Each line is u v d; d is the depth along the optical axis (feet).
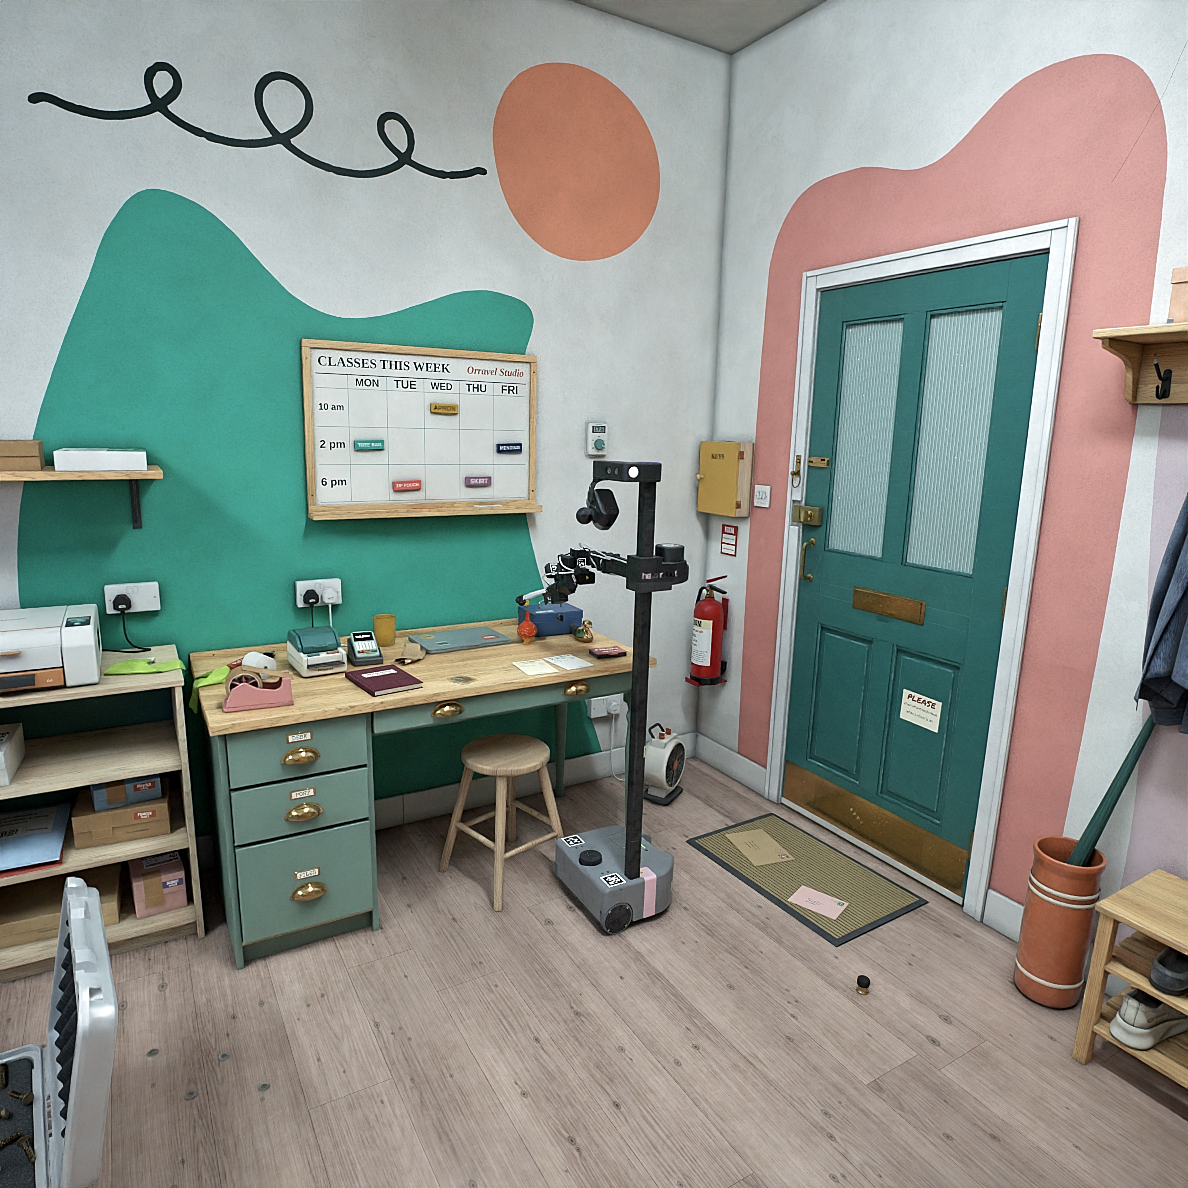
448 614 9.657
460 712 7.607
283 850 7.031
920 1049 6.339
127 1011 6.510
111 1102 5.608
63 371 7.217
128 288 7.356
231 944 7.426
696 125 10.152
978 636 7.917
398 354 8.727
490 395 9.367
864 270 8.674
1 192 6.734
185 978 6.938
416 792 9.833
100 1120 4.225
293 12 7.608
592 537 10.509
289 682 6.921
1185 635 5.822
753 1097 5.846
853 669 9.389
